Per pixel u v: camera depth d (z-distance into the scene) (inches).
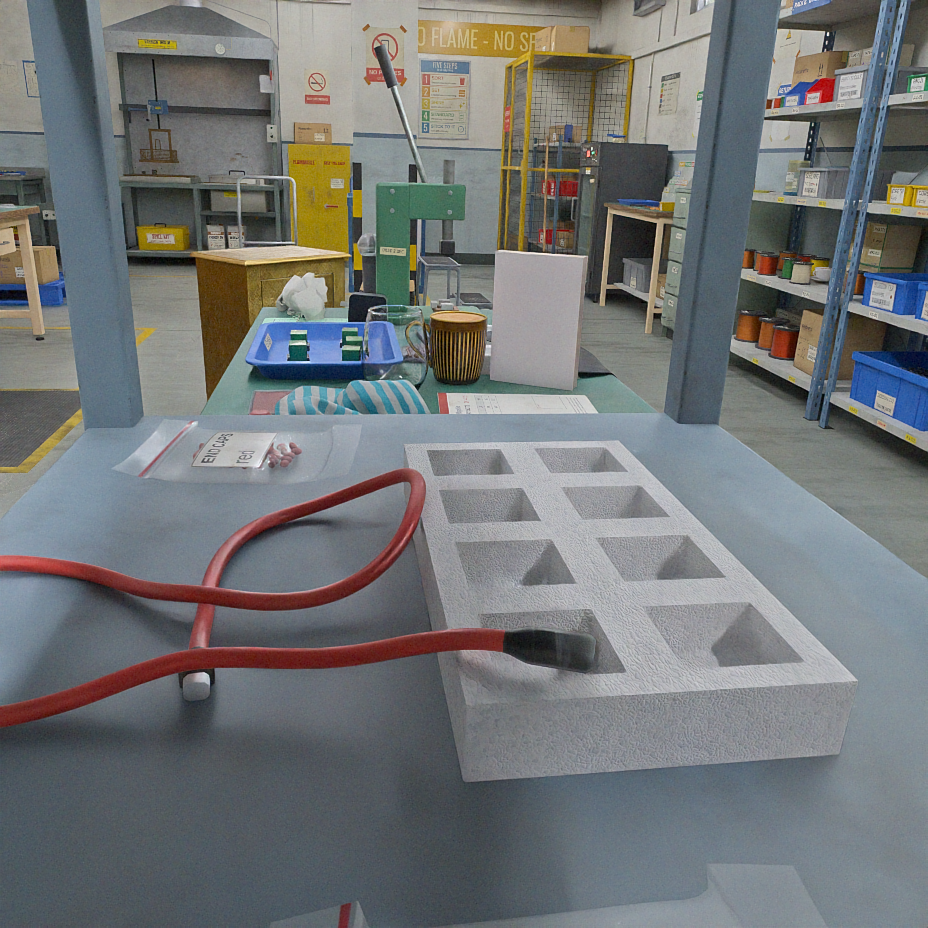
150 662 11.55
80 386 22.91
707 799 10.37
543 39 315.83
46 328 204.31
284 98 328.05
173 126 324.81
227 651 11.66
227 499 18.85
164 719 11.48
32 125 320.42
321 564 16.00
